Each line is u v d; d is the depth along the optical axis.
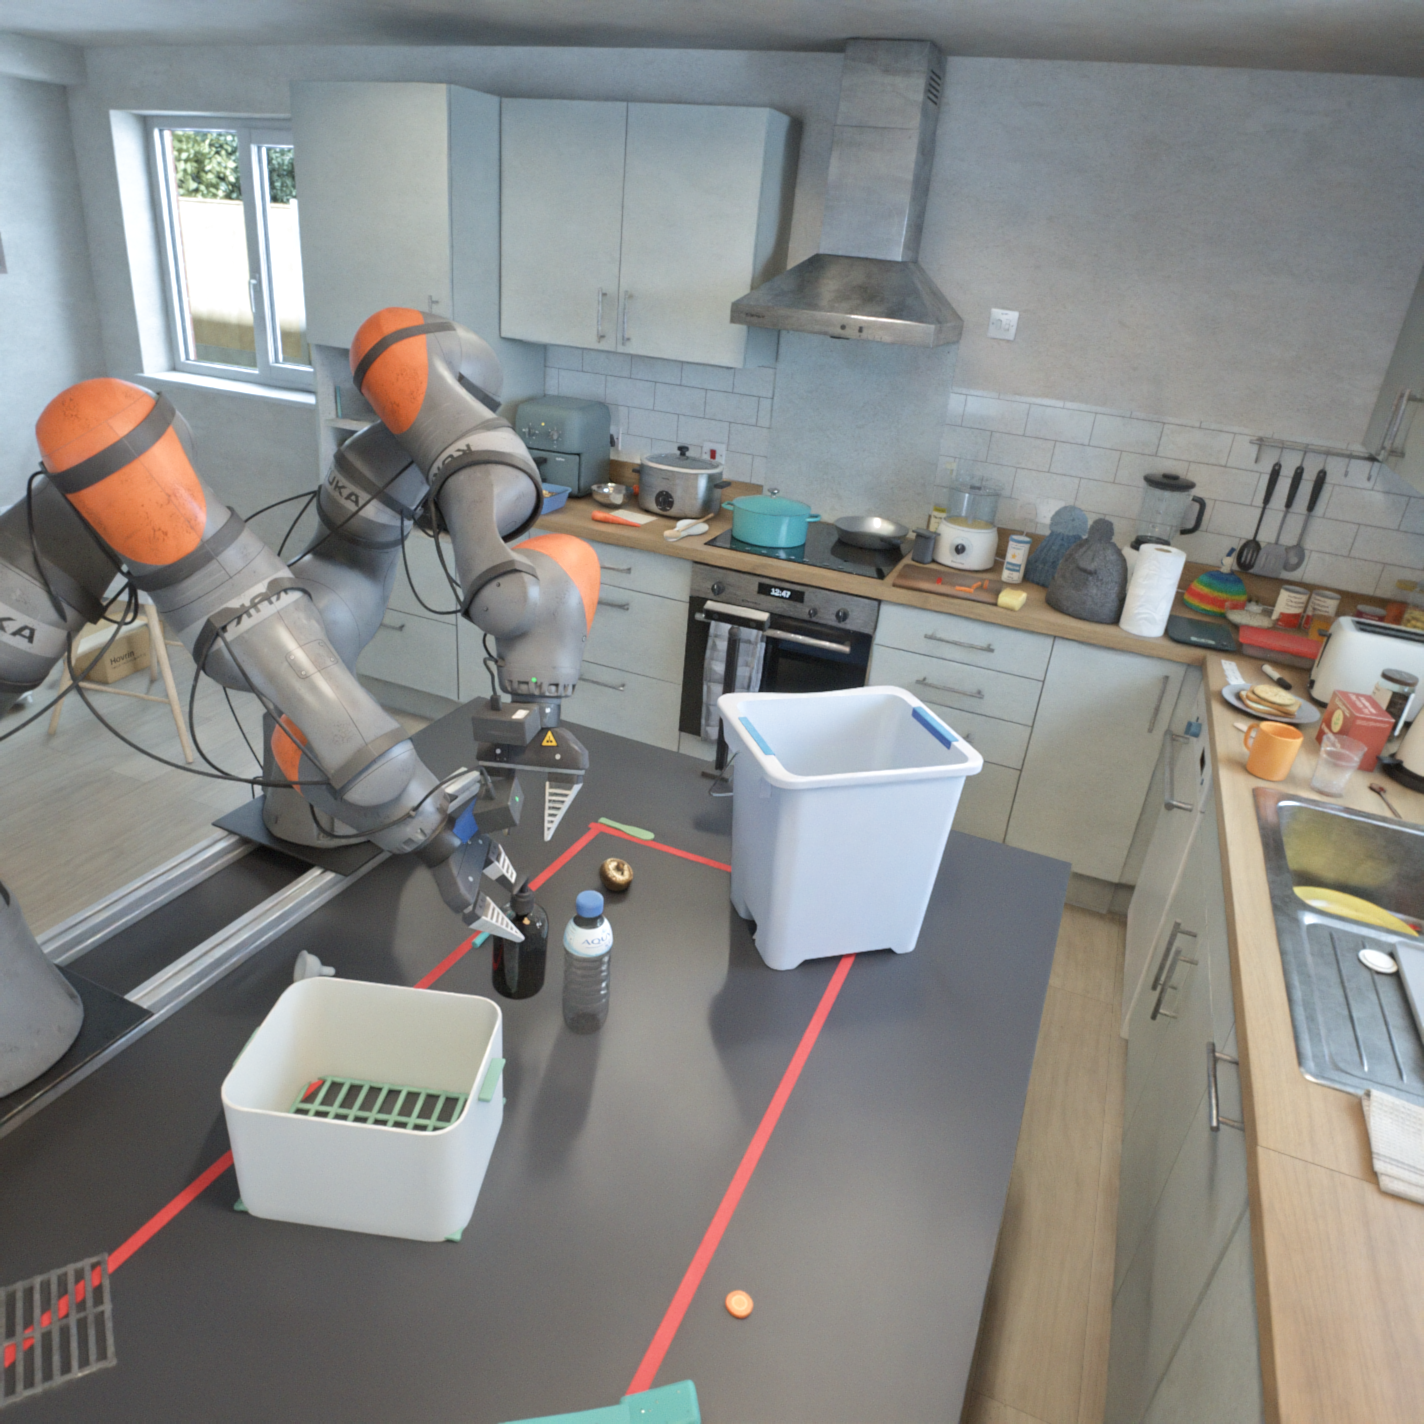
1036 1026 1.421
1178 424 2.979
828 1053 1.341
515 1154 1.153
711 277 3.051
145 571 0.984
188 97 3.908
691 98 3.179
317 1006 1.177
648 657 3.326
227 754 3.528
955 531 3.085
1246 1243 1.118
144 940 1.427
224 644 1.008
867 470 3.398
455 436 1.246
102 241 4.354
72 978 1.280
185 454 0.986
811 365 3.340
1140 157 2.768
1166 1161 1.630
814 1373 0.951
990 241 2.998
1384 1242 1.008
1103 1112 2.349
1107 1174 2.185
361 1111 1.182
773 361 3.360
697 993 1.428
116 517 0.942
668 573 3.179
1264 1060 1.241
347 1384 0.905
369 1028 1.189
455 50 3.419
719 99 3.147
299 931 1.475
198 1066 1.228
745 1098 1.258
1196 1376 1.160
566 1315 0.984
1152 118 2.723
